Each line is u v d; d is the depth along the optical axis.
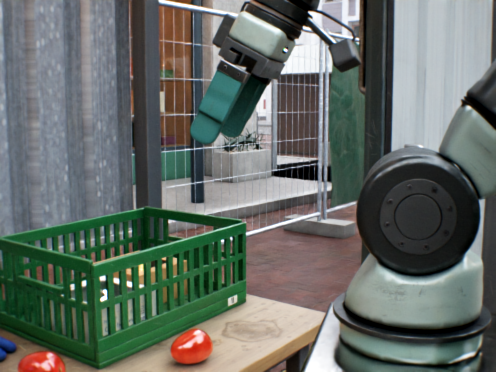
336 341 0.600
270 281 4.224
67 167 1.336
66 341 0.943
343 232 5.543
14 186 1.246
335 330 0.630
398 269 0.550
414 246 0.540
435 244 0.535
